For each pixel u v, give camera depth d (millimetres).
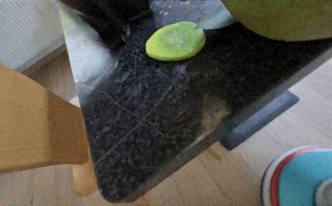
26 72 1896
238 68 107
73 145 450
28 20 1548
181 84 116
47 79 1719
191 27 139
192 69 120
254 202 636
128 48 164
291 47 102
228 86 103
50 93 514
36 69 1926
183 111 104
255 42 114
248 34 120
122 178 94
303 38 69
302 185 504
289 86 105
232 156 748
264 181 600
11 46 1607
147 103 117
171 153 92
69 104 554
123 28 159
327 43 96
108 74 152
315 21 52
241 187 675
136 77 136
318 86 784
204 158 783
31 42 1663
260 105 101
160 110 110
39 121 413
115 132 113
